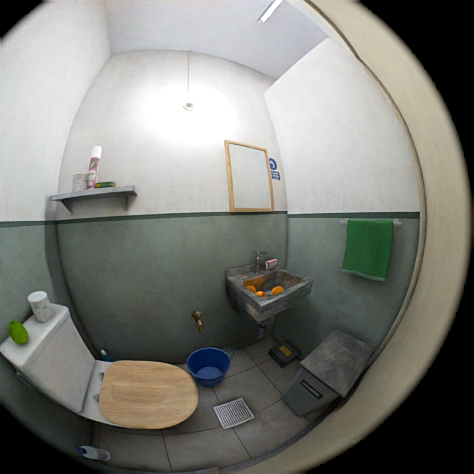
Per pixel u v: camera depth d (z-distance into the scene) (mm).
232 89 833
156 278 722
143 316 697
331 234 589
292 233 915
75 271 585
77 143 562
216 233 806
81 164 586
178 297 754
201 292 790
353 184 419
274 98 804
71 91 356
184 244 760
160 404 201
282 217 942
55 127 377
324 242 639
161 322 726
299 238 847
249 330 907
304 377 240
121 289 667
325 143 534
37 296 237
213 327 819
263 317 489
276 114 856
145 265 706
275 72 884
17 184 214
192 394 276
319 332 520
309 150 670
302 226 820
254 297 550
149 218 710
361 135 283
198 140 769
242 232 850
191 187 765
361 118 236
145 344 692
